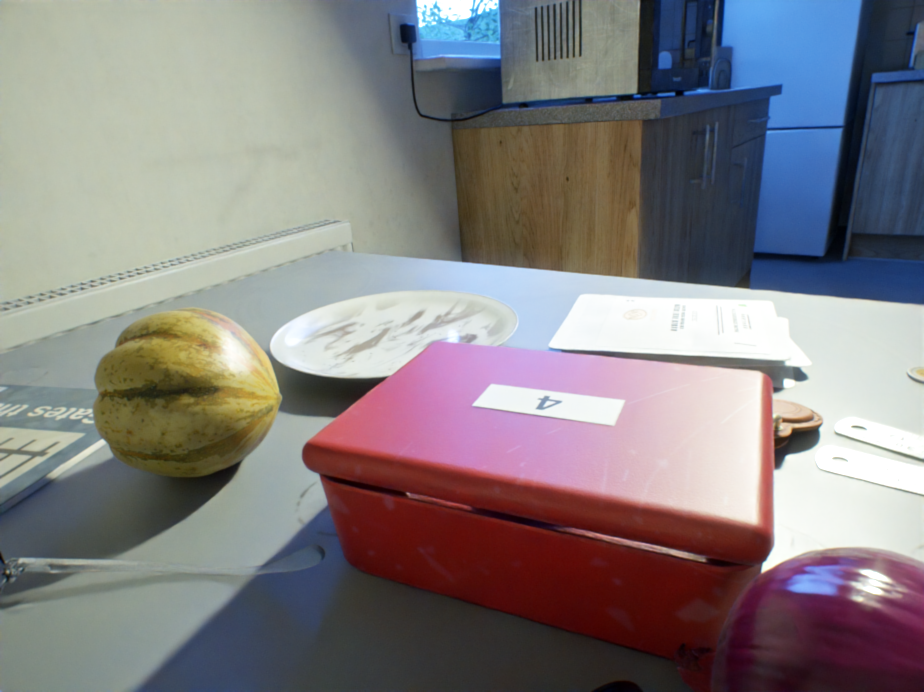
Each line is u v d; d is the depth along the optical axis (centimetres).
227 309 64.8
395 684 21.2
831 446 32.5
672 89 146.6
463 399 26.6
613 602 20.7
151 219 101.5
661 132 146.8
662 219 158.0
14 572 26.4
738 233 238.4
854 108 330.0
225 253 102.9
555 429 23.6
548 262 161.0
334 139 131.0
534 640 22.5
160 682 22.0
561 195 152.2
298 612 24.6
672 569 19.1
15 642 24.2
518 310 57.5
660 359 42.7
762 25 299.9
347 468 23.3
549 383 27.4
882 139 297.2
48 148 87.7
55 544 29.8
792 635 13.6
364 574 26.3
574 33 139.9
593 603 21.1
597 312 51.1
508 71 152.1
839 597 13.6
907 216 302.4
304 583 26.1
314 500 31.6
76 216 92.1
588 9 136.4
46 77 86.2
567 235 155.1
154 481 34.4
